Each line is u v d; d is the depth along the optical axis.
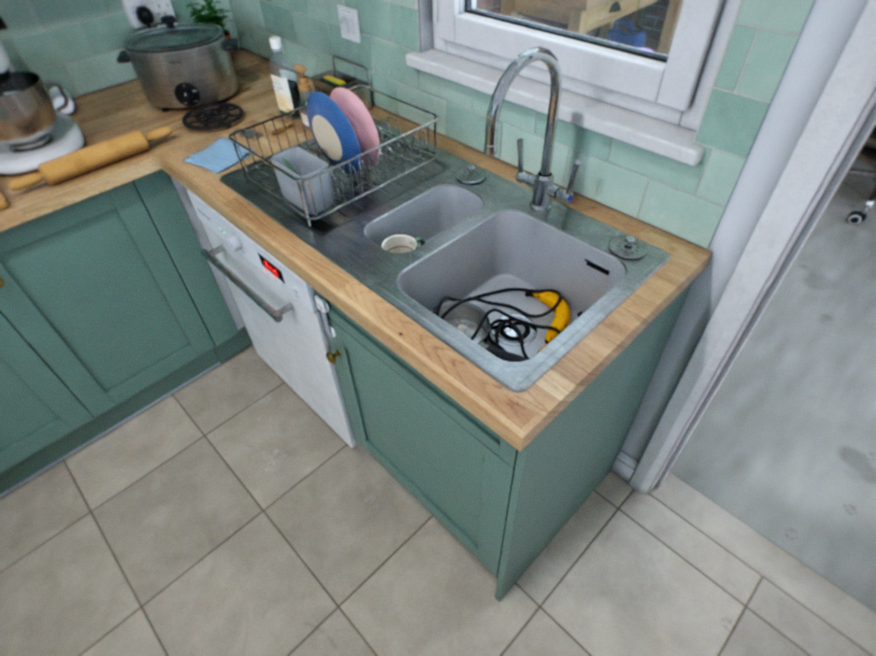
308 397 1.747
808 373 1.975
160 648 1.398
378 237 1.209
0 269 1.339
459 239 1.133
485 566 1.369
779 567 1.492
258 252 1.290
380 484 1.711
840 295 2.265
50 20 1.599
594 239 1.102
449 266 1.152
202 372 2.057
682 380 1.285
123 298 1.618
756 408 1.872
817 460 1.722
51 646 1.410
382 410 1.330
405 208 1.229
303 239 1.133
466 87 1.306
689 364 1.243
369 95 1.566
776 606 1.422
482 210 1.191
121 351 1.704
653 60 1.004
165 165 1.414
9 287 1.374
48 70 1.655
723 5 0.866
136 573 1.537
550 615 1.426
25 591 1.511
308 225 1.169
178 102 1.605
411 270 1.066
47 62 1.644
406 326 0.942
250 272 1.453
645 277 1.009
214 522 1.638
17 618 1.461
